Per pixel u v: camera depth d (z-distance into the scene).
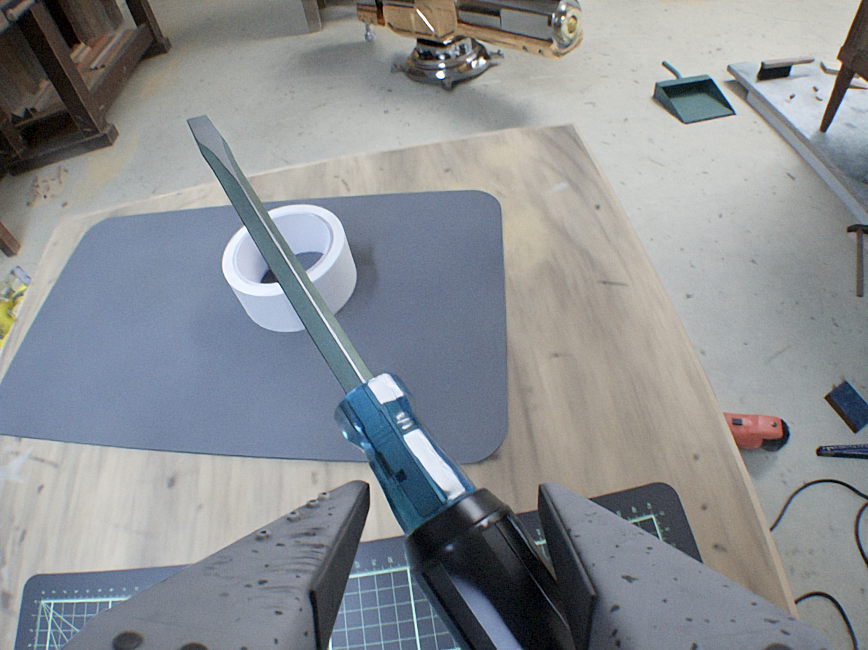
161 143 2.014
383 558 0.297
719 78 1.832
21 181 2.064
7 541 0.327
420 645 0.265
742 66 1.755
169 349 0.413
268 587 0.087
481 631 0.116
